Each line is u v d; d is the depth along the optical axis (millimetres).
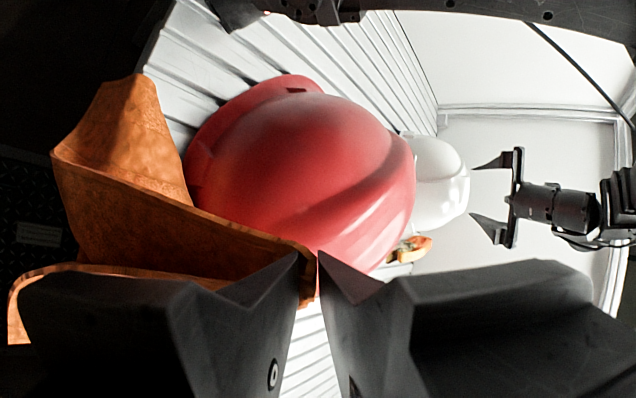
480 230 721
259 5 171
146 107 168
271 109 213
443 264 769
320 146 180
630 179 179
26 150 562
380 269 597
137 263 149
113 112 172
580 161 566
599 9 80
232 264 131
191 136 213
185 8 186
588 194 231
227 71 242
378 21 453
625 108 429
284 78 281
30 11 480
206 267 146
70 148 167
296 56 298
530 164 662
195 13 194
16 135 531
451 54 586
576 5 87
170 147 181
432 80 728
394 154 210
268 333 54
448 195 437
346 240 173
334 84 368
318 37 325
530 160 664
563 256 552
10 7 427
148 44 648
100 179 131
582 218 232
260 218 168
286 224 166
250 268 123
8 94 491
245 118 216
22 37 485
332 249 172
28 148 566
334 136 187
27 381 522
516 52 491
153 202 125
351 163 183
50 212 639
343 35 369
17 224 552
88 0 615
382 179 185
